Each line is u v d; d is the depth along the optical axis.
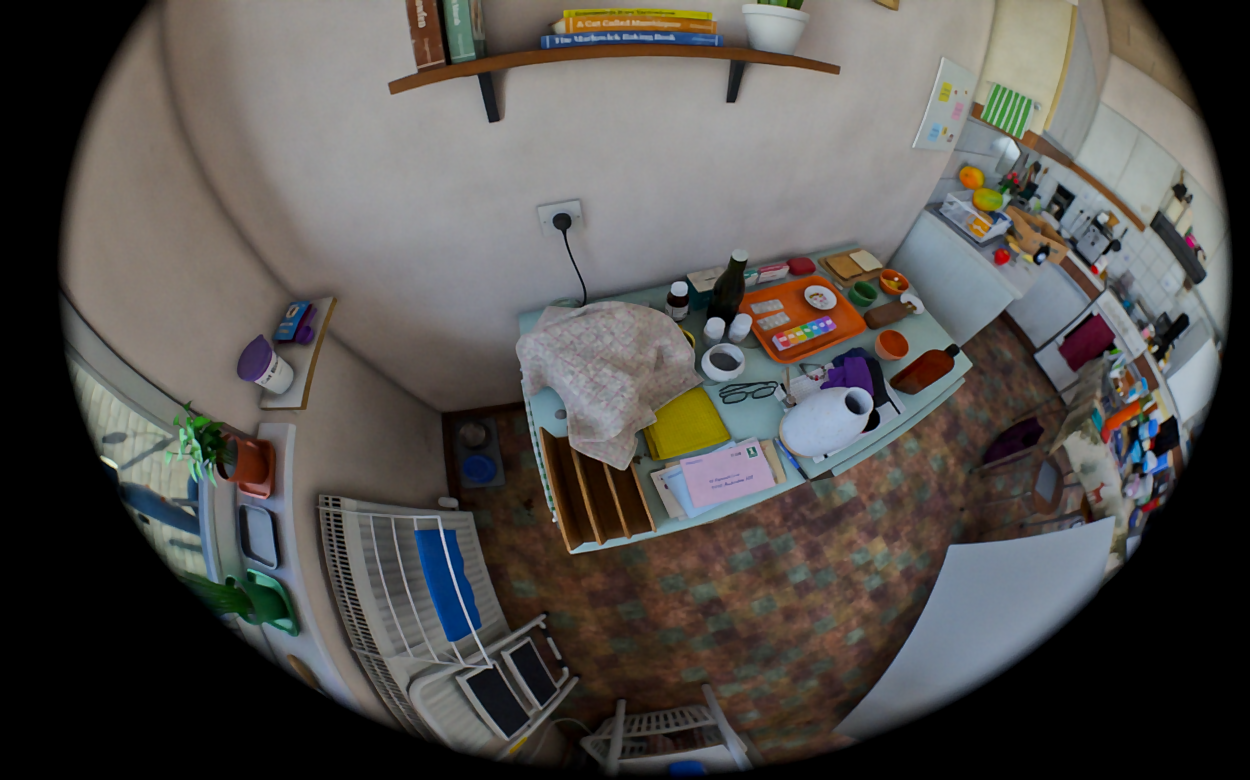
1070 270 0.954
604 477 0.518
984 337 1.499
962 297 0.960
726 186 0.715
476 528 0.853
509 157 0.519
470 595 0.331
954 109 0.676
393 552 0.364
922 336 0.754
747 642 0.465
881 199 0.934
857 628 0.399
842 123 0.652
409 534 0.464
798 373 0.699
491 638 0.346
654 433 0.588
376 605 0.185
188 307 0.193
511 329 0.878
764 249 0.939
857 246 1.077
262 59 0.182
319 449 0.434
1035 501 0.357
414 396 1.018
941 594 0.328
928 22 0.432
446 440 1.095
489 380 1.063
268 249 0.421
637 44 0.299
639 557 0.821
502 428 1.226
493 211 0.590
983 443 0.958
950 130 0.749
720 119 0.578
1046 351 1.137
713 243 0.851
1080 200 0.950
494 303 0.780
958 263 0.961
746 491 0.486
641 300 0.878
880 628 0.356
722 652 0.436
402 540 0.423
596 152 0.566
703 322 0.822
